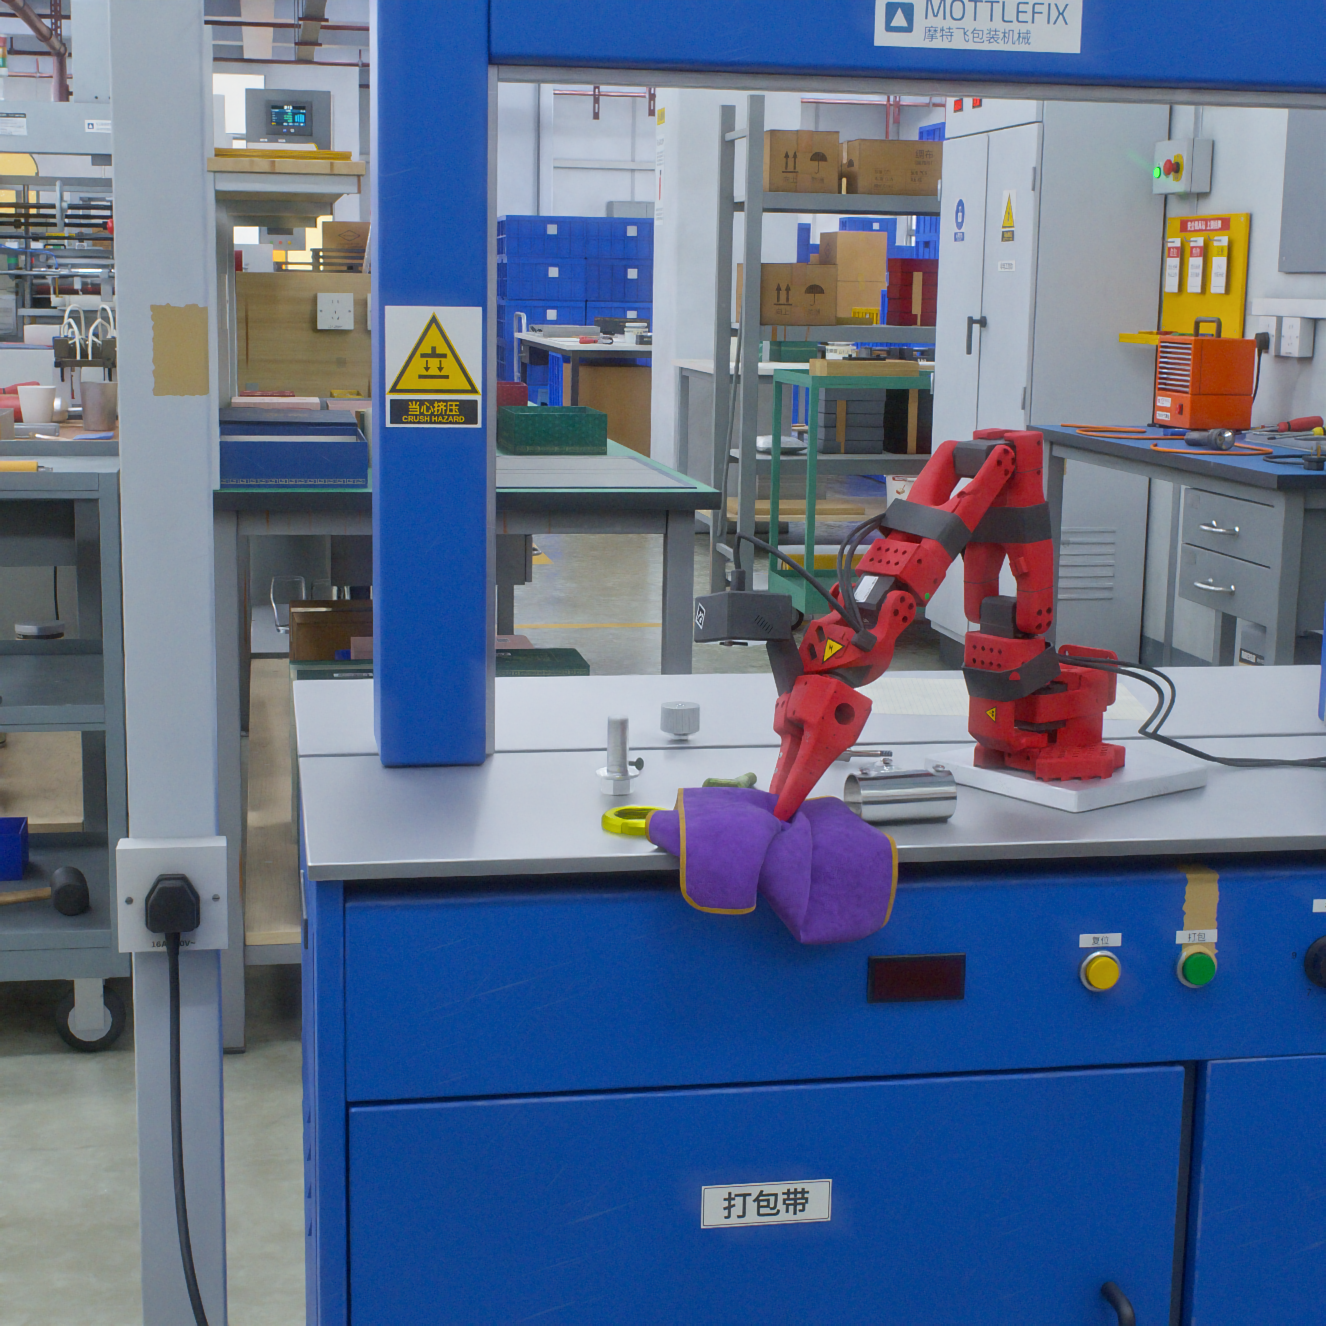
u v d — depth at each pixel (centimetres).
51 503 371.8
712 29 160.2
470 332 160.8
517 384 507.2
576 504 310.5
